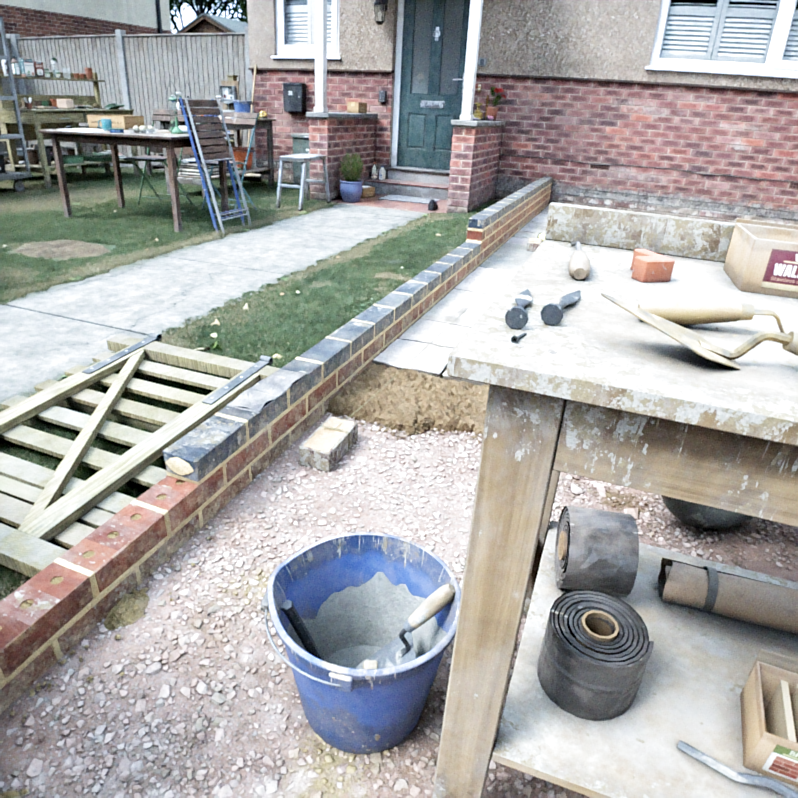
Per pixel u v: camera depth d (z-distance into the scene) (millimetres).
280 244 4460
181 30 10822
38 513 1404
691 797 713
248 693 1084
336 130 6294
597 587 973
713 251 914
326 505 1616
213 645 1178
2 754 951
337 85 7151
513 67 6351
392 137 7246
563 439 543
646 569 1088
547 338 564
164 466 1721
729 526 1559
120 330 2718
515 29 6192
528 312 634
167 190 6417
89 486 1500
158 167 8081
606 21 5860
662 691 853
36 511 1410
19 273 3479
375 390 2208
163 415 1883
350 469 1778
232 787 930
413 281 2944
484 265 3922
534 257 875
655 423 505
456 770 801
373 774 962
